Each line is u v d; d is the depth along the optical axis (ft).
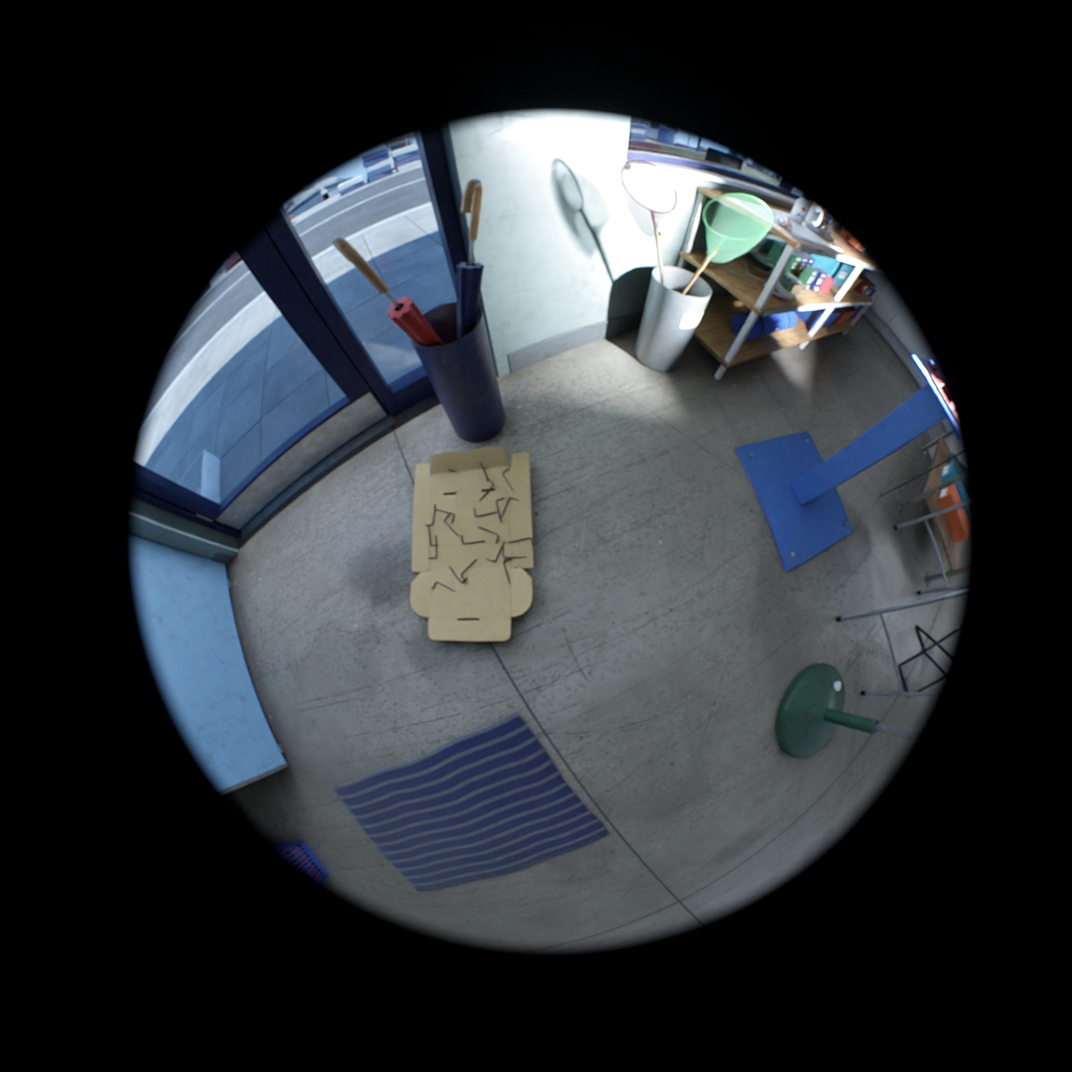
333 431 3.300
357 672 2.930
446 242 1.984
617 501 3.410
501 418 3.500
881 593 3.016
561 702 2.880
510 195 1.596
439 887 2.080
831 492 3.399
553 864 2.288
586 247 2.448
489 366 2.665
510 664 2.986
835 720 2.122
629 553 3.263
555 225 2.063
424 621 3.096
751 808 2.368
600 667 2.969
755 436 3.650
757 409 3.777
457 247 2.085
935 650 2.608
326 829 2.247
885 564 3.130
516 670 2.970
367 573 3.227
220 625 2.634
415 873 2.136
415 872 2.143
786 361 4.113
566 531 3.330
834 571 3.144
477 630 2.950
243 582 3.178
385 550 3.295
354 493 3.485
